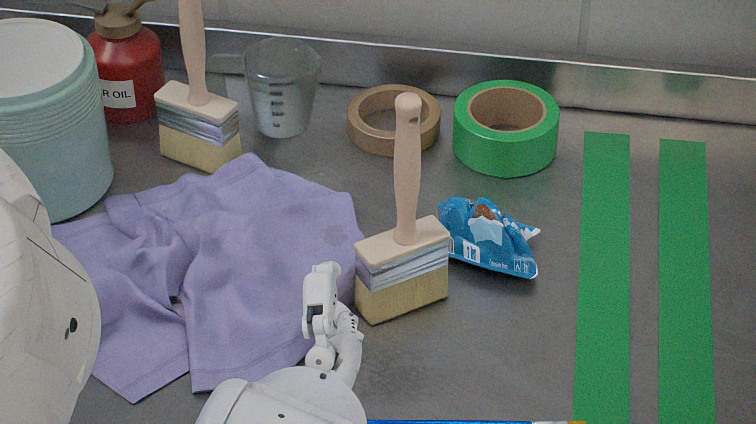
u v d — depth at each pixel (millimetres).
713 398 1258
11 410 509
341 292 1317
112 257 1339
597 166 1509
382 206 1461
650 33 1555
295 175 1495
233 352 1295
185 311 1306
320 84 1626
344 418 832
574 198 1471
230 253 1358
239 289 1333
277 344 1281
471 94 1528
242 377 1275
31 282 526
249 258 1357
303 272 1380
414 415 1245
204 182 1483
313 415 815
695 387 1268
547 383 1273
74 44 1417
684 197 1470
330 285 928
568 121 1573
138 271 1334
